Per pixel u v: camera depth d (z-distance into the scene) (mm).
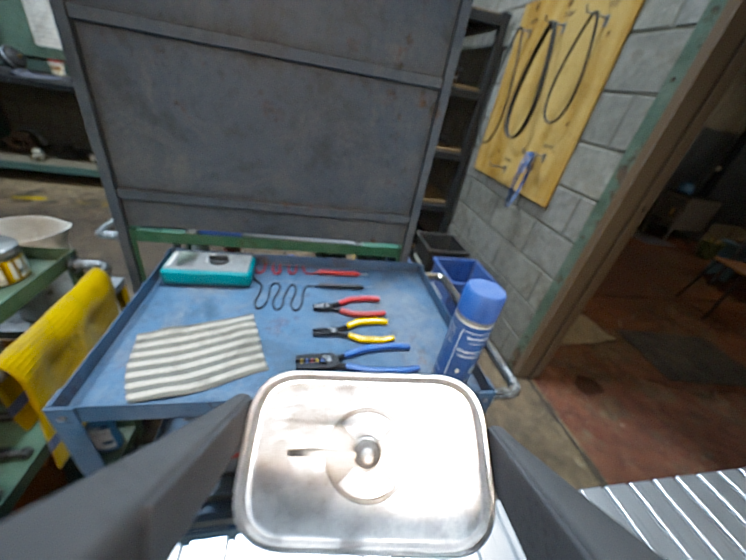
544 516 67
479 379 575
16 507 738
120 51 638
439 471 94
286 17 651
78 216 2544
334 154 814
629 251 4018
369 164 842
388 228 956
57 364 564
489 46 2204
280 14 647
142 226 916
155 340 544
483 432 96
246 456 92
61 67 2866
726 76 1023
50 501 51
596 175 1356
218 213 849
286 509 89
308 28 666
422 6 677
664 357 2180
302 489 91
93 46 628
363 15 669
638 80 1201
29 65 2904
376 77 735
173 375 492
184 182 793
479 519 88
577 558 57
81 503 51
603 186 1322
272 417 100
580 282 1454
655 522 451
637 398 1809
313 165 820
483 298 456
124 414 421
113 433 968
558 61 1569
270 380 102
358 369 552
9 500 583
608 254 1375
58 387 565
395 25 687
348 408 102
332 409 101
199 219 849
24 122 3149
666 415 1733
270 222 886
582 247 1404
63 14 584
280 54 672
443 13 689
